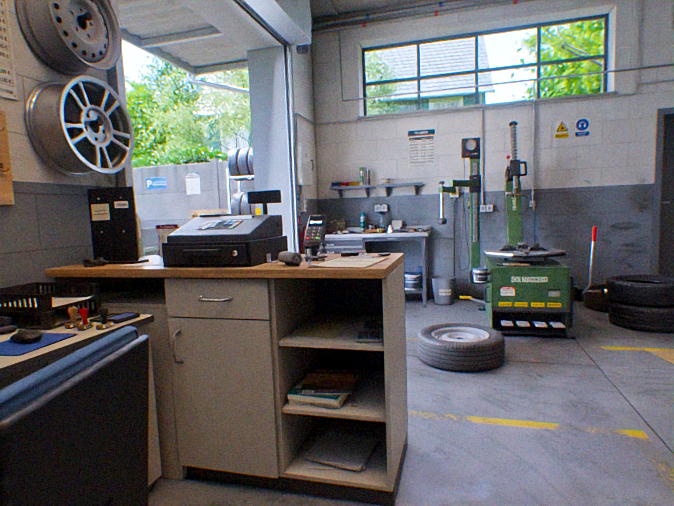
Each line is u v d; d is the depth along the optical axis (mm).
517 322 3645
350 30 5466
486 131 5171
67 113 2116
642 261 4884
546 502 1673
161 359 1861
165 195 9008
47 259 2008
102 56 2144
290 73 4742
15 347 1356
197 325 1774
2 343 1408
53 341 1408
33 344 1382
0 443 546
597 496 1696
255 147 4903
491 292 3803
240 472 1795
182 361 1808
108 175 2360
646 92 4701
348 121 5557
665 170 5020
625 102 4763
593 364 3083
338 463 1785
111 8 2160
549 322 3799
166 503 1752
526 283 3718
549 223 5096
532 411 2416
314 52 5617
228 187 7868
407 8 5181
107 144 2120
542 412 2400
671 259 5099
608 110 4814
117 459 825
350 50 5493
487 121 5156
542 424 2268
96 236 2085
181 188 8890
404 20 5223
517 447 2062
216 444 1812
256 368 1722
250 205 7738
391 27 5331
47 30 1904
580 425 2244
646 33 4644
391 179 5530
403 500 1716
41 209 1981
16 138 1872
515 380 2853
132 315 1699
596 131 4867
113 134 2171
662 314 3721
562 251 3873
